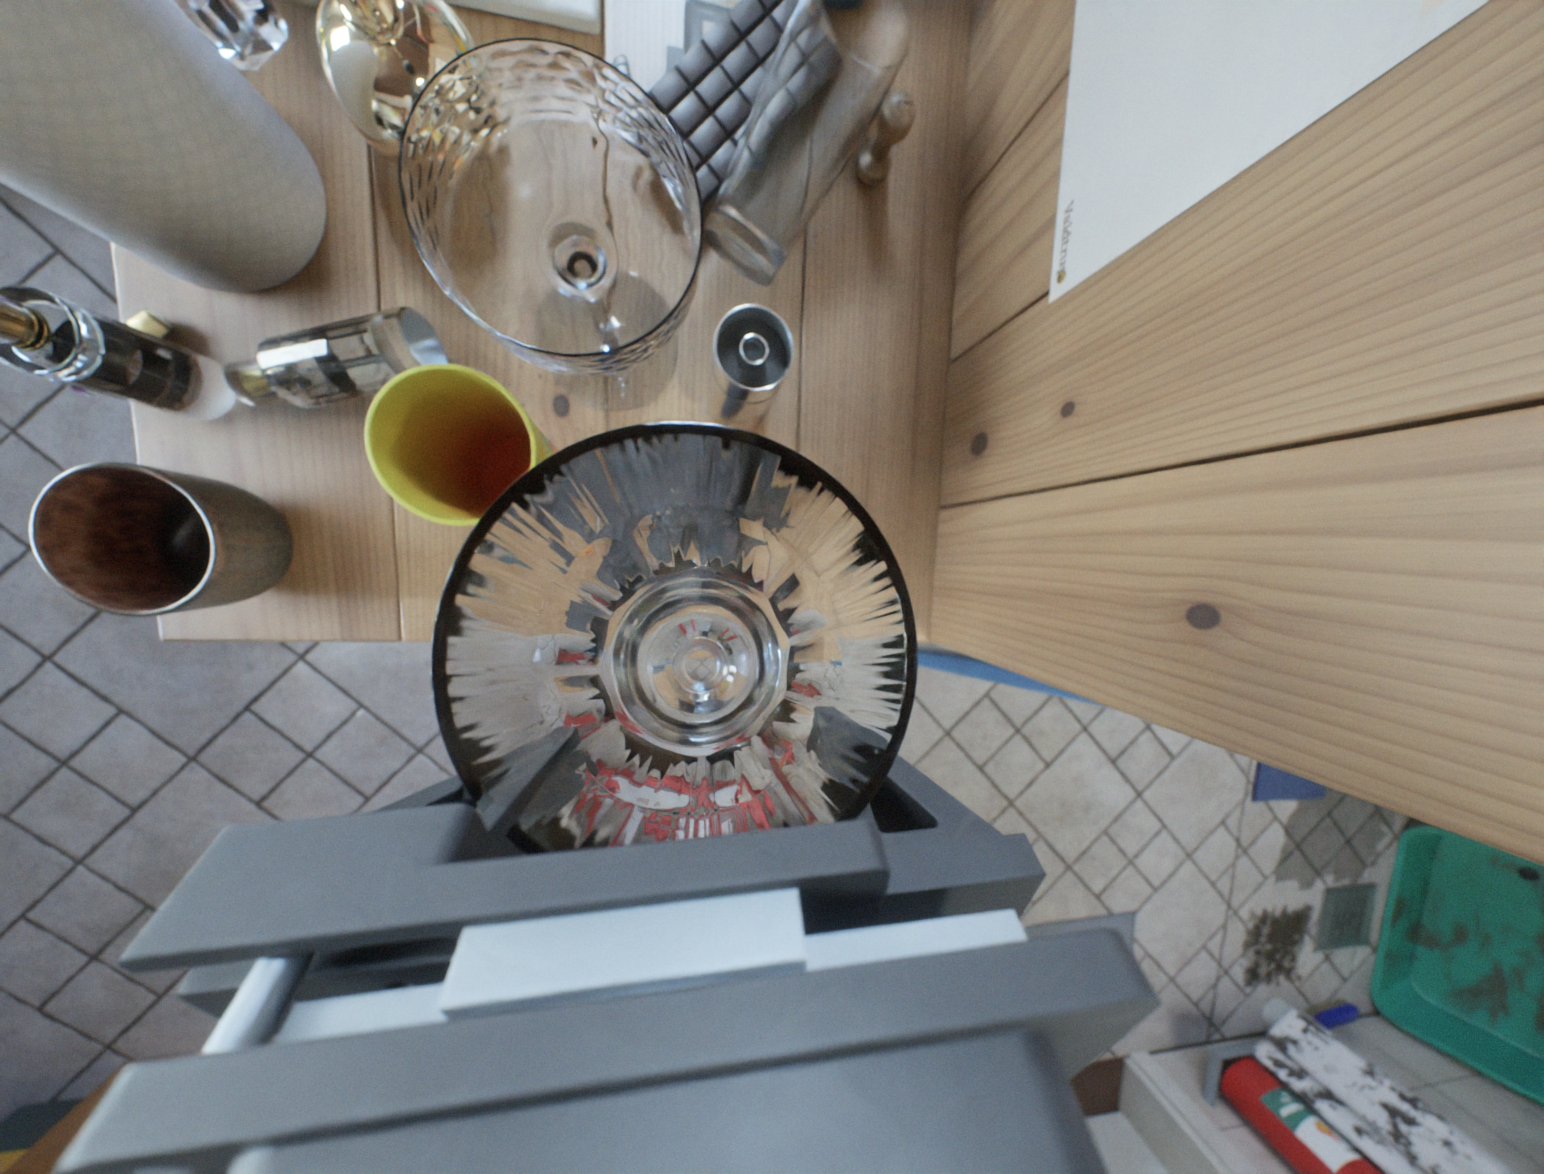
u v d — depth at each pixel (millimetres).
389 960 66
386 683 1173
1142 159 252
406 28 283
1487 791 143
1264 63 198
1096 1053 67
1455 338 149
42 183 243
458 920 60
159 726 1102
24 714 1055
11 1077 1137
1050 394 316
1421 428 156
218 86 268
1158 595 243
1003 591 362
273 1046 51
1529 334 136
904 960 57
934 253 427
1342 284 175
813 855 67
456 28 300
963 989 55
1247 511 204
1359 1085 1416
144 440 346
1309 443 189
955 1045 54
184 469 352
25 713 1055
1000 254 368
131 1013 1165
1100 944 59
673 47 363
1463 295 148
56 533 287
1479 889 1807
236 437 356
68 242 972
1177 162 233
